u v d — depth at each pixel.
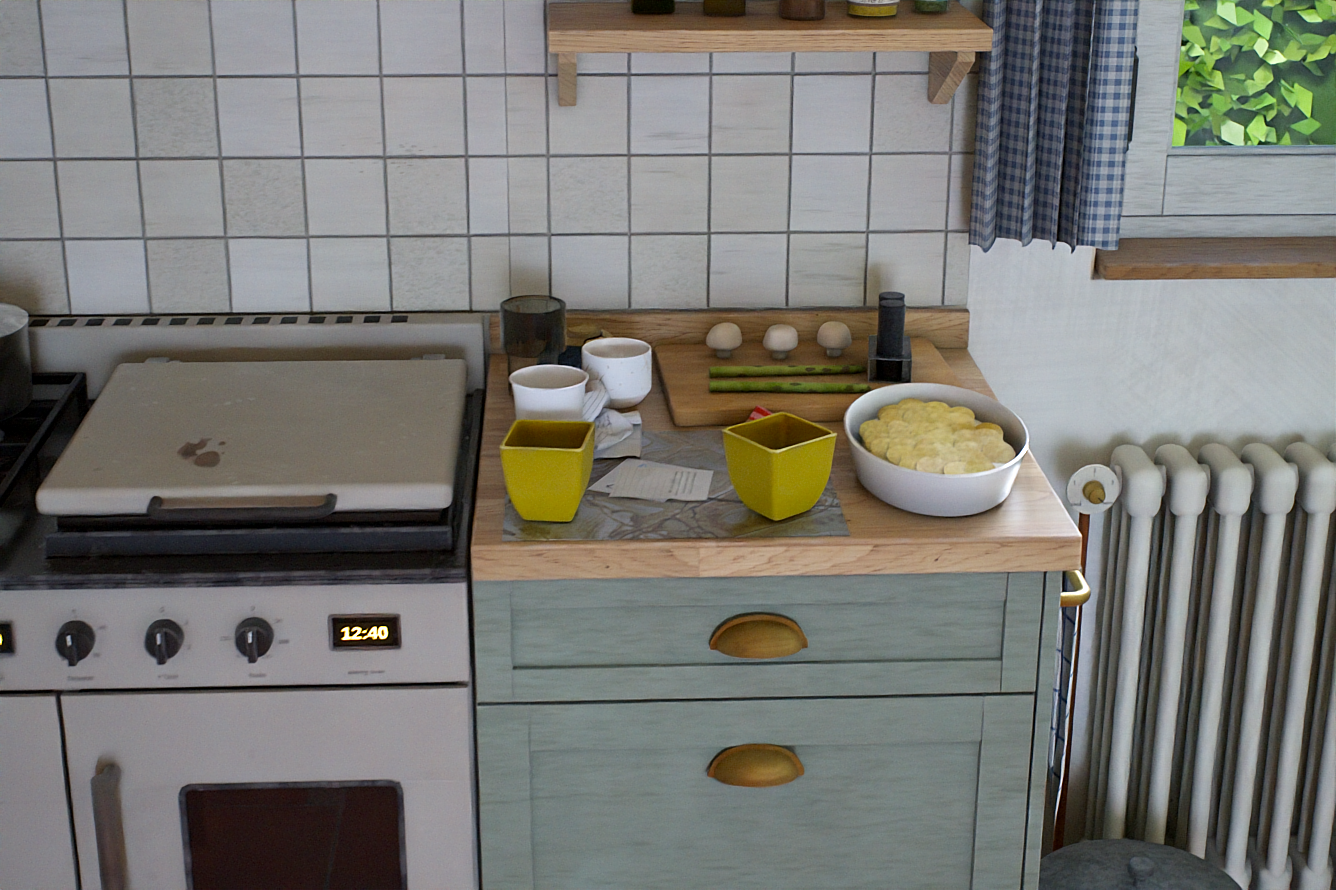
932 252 2.657
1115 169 2.542
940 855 2.256
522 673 2.144
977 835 2.240
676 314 2.651
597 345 2.491
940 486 2.108
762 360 2.562
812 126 2.592
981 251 2.671
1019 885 2.265
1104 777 2.832
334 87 2.545
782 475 2.084
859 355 2.583
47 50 2.510
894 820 2.237
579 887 2.247
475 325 2.593
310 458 2.194
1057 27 2.475
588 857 2.234
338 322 2.592
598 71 2.554
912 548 2.090
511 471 2.085
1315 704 2.820
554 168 2.594
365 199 2.595
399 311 2.654
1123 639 2.714
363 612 2.110
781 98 2.578
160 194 2.579
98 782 2.093
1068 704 2.382
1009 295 2.694
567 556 2.073
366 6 2.513
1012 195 2.546
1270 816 2.864
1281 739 2.788
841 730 2.187
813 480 2.117
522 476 2.086
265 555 2.144
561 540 2.079
